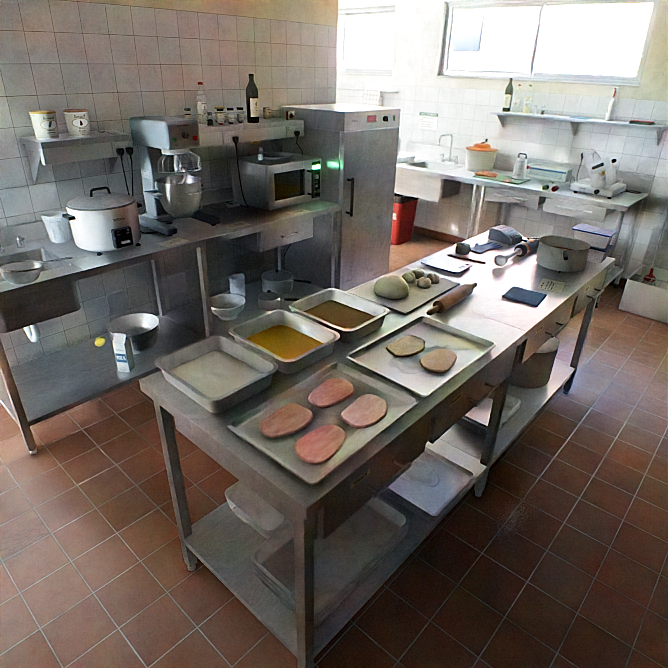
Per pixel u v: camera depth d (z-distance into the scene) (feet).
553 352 8.935
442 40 16.772
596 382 10.618
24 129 8.416
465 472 7.022
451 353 5.625
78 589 6.143
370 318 6.303
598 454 8.584
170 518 7.189
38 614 5.829
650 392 10.311
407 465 4.583
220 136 10.233
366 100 19.154
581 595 6.211
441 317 6.552
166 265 11.425
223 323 11.281
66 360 9.731
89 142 8.378
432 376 5.262
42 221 9.088
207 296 9.932
